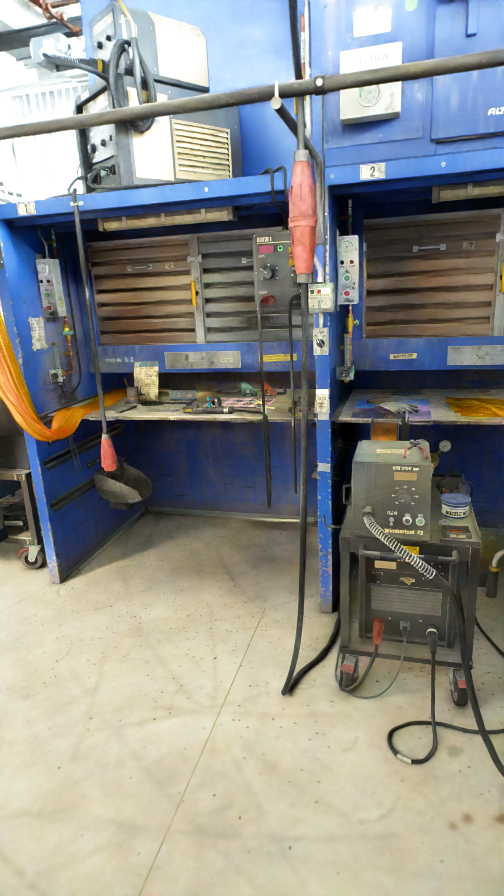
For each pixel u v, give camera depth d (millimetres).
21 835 1548
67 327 2807
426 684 2046
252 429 3446
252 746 1809
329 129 1934
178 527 3536
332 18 1835
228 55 2891
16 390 2617
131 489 3038
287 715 1932
